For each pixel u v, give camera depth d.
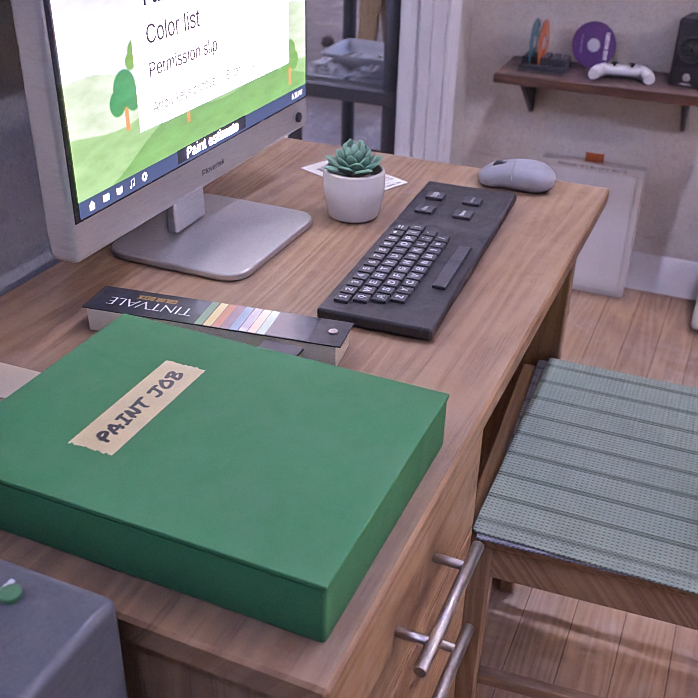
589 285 2.743
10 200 1.093
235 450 0.726
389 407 0.782
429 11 2.413
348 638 0.636
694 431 1.333
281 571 0.614
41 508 0.687
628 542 1.130
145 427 0.749
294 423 0.759
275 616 0.637
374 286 1.053
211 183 1.374
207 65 1.095
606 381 1.444
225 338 0.951
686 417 1.363
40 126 0.891
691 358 2.433
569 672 1.548
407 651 0.835
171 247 1.153
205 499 0.675
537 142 2.704
